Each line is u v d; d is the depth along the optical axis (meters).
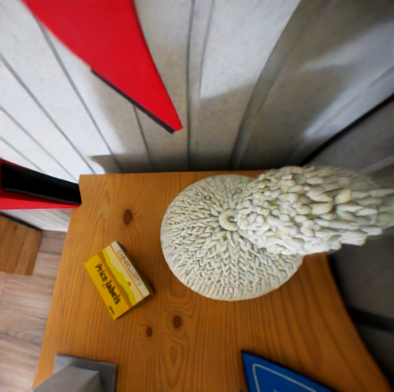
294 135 0.379
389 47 0.290
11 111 0.420
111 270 0.375
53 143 0.503
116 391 0.360
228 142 0.411
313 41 0.270
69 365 0.383
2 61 0.327
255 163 0.461
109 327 0.392
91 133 0.446
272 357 0.316
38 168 0.649
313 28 0.262
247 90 0.308
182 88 0.316
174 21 0.248
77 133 0.453
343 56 0.287
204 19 0.252
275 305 0.329
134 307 0.366
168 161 0.502
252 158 0.446
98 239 0.449
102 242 0.445
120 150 0.488
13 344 1.417
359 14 0.262
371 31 0.275
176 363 0.345
